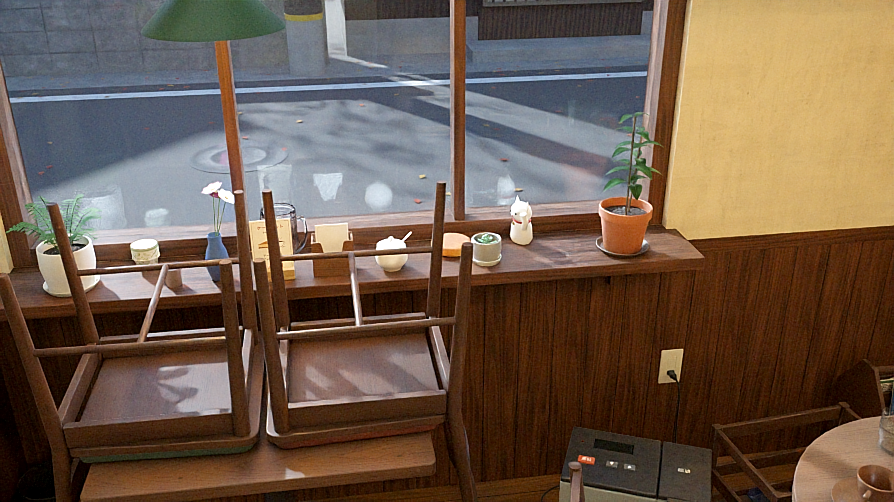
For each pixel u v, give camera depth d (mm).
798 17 2225
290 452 1765
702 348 2627
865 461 1730
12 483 2323
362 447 1779
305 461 1738
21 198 2173
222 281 1587
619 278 2476
